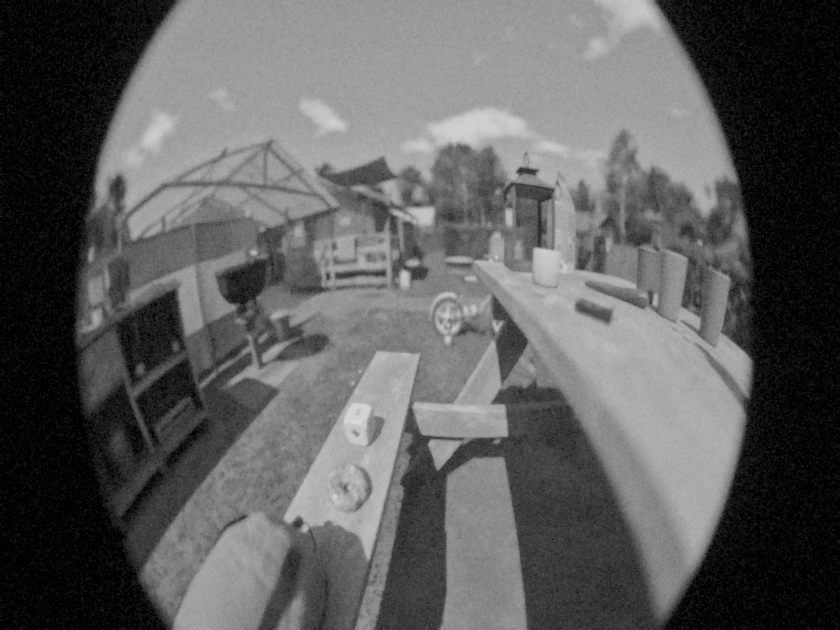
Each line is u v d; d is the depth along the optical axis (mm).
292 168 4057
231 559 78
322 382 1474
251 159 3074
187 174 1294
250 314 1407
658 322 151
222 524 396
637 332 135
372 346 1992
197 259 1131
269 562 104
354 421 425
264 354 1837
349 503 293
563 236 486
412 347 1945
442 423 601
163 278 704
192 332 1097
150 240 498
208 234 1224
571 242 490
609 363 103
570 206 466
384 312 2934
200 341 1212
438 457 683
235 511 485
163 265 691
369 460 406
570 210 461
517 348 533
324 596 137
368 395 608
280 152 3381
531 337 206
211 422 836
